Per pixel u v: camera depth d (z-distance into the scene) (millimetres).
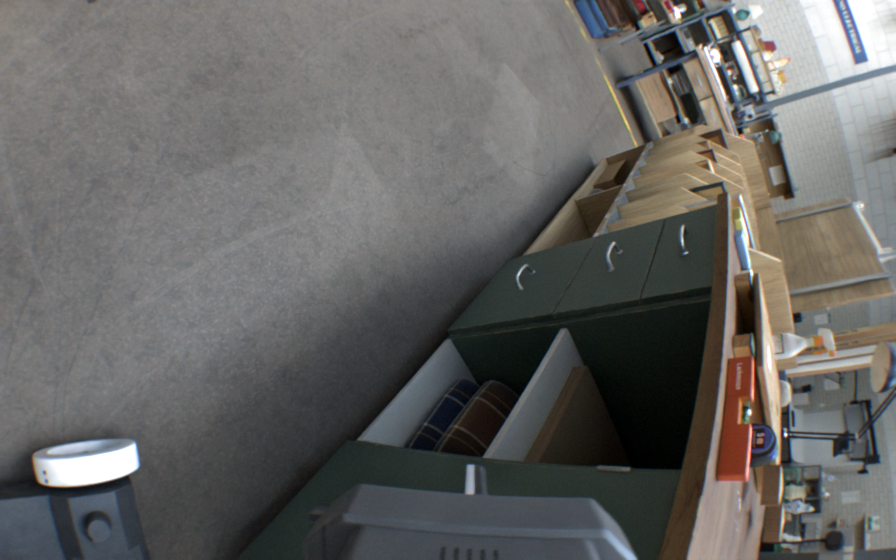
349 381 1149
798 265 1700
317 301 1125
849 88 4287
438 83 1676
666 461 1085
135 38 837
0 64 586
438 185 1557
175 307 856
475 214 1682
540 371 923
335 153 1249
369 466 849
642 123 3995
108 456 560
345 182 1259
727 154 2055
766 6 4411
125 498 558
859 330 1233
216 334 914
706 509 421
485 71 1963
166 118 890
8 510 424
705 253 909
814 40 4264
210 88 982
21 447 564
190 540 763
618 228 1533
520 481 616
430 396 1190
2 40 582
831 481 4634
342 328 1165
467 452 986
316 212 1169
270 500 919
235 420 906
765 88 5050
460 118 1736
